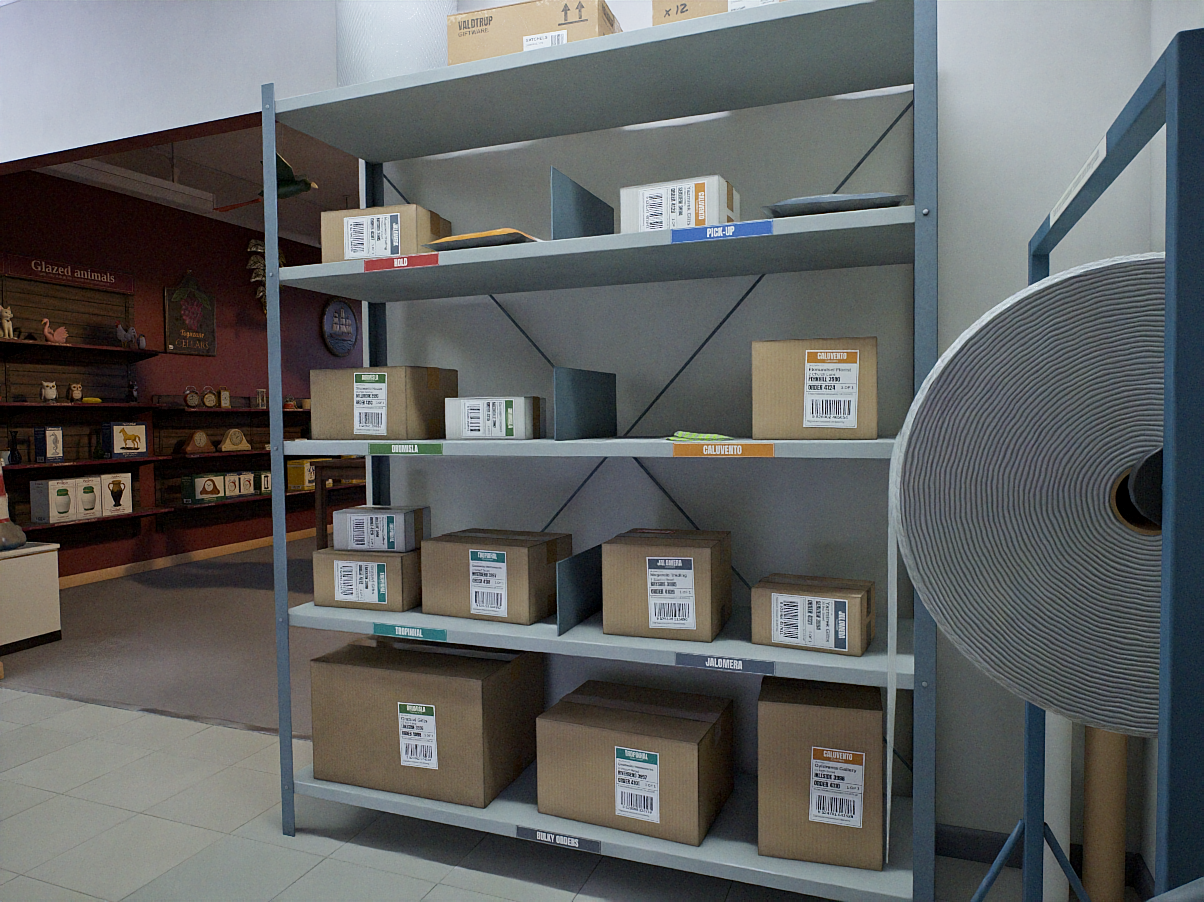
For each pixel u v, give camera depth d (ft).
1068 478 2.073
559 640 5.556
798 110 6.264
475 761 5.966
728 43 5.179
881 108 6.046
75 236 16.493
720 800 5.863
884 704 6.210
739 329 6.499
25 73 9.404
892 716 6.192
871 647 5.267
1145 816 5.513
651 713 5.905
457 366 7.451
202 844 6.354
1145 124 2.021
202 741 8.410
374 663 6.352
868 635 5.261
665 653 5.282
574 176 6.959
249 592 15.676
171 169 15.597
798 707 5.170
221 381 20.059
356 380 6.433
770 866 5.151
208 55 8.383
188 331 19.028
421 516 6.771
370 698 6.264
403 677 6.153
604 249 5.323
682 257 5.583
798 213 4.931
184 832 6.542
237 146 15.219
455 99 6.040
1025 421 2.104
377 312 7.622
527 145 7.108
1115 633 2.048
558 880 5.816
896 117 6.011
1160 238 5.228
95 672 10.756
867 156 6.020
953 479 2.172
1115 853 5.293
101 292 17.006
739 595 6.586
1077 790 5.753
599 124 6.604
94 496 15.980
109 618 13.711
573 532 7.096
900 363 6.071
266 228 6.308
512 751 6.396
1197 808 1.727
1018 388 2.107
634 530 6.239
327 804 7.007
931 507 2.195
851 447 4.810
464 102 6.100
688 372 6.665
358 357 25.082
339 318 24.130
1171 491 1.730
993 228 5.807
